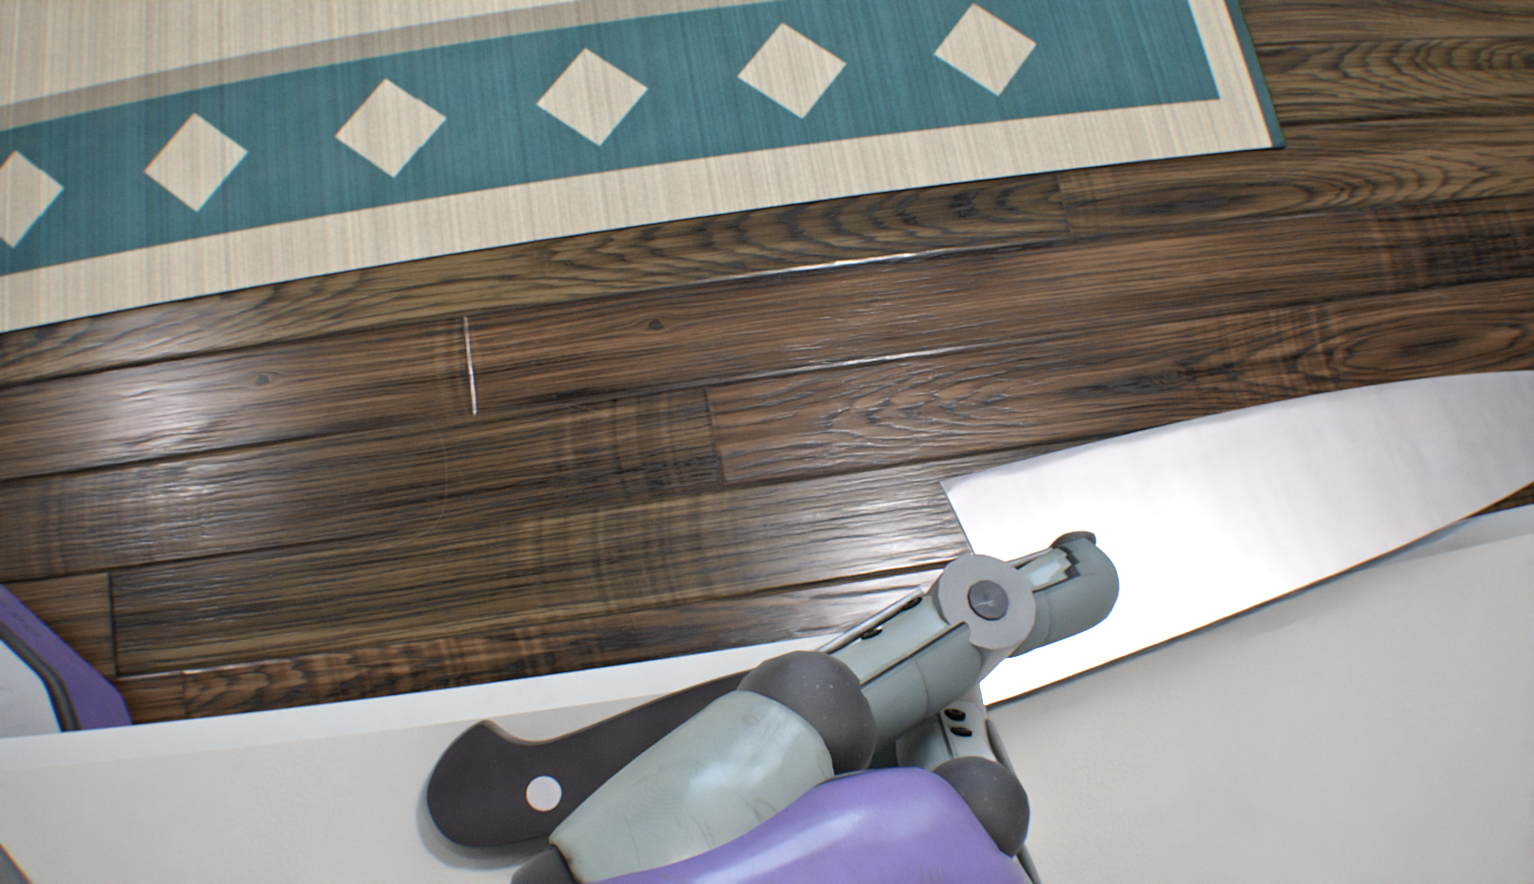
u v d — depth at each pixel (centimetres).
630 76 115.5
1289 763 30.8
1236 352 113.1
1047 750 30.6
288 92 113.3
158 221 109.6
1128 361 112.2
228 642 101.8
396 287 109.8
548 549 105.3
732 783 18.3
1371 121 120.0
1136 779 30.5
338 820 29.2
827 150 114.8
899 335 111.5
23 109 111.5
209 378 106.9
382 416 107.1
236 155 111.5
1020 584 22.2
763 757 18.8
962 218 114.5
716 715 19.6
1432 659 31.7
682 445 108.0
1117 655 30.1
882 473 108.5
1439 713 31.3
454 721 29.9
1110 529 31.1
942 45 118.2
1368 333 114.5
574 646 103.6
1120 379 111.8
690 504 106.9
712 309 111.0
